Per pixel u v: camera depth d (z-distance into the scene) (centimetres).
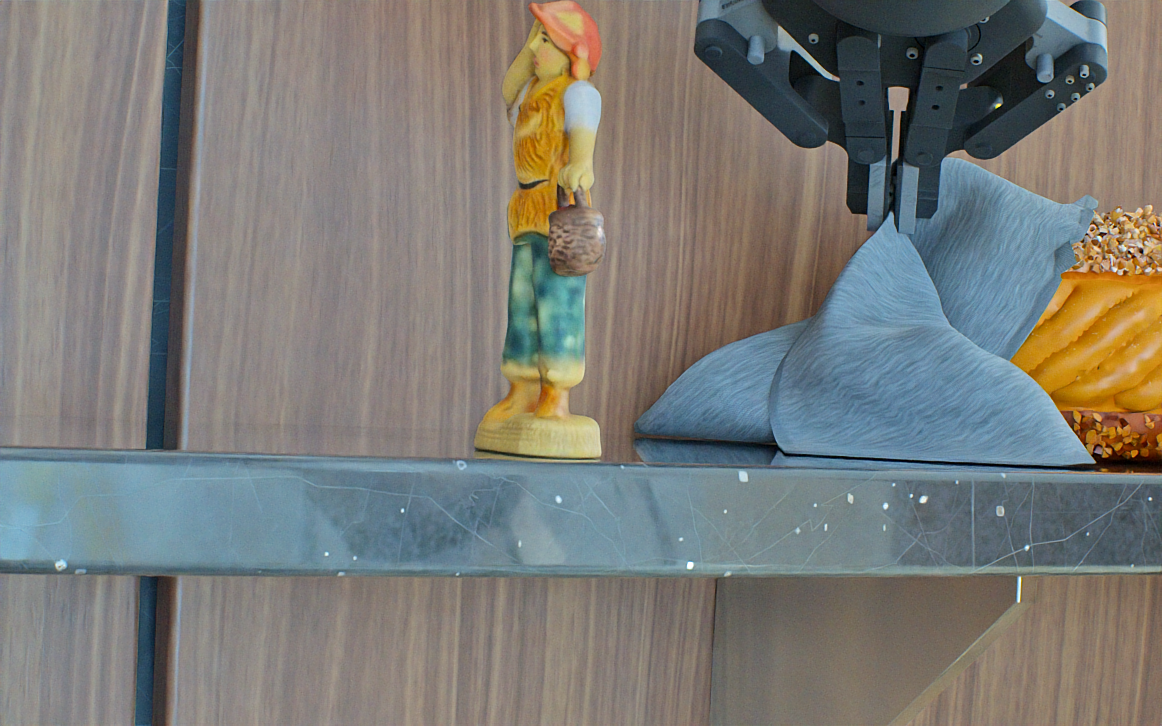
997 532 84.7
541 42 79.4
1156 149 112.7
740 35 90.0
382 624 96.0
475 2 97.1
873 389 91.8
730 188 102.5
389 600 96.1
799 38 89.0
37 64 89.3
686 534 79.2
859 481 82.1
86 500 70.3
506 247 98.0
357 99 95.0
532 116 79.5
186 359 92.2
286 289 93.9
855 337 92.5
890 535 82.7
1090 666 111.8
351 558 74.0
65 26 89.7
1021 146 109.2
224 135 92.6
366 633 95.7
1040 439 89.6
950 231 97.5
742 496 80.1
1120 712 112.7
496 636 98.2
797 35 88.9
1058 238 95.1
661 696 101.7
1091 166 111.0
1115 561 87.1
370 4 95.1
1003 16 87.1
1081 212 96.3
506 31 97.8
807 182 104.2
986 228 96.0
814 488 81.3
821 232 104.6
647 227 100.8
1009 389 90.1
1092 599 111.7
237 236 93.0
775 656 99.5
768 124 103.3
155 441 75.8
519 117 80.4
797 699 98.4
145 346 91.5
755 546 80.3
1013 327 94.6
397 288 96.0
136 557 71.0
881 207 95.2
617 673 100.7
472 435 91.9
